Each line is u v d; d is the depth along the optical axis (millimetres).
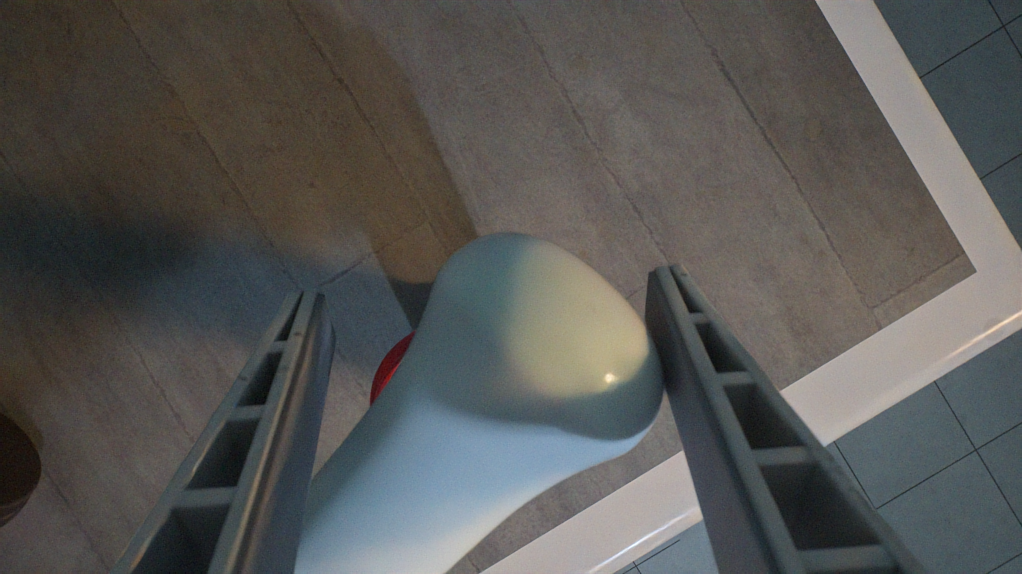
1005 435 1237
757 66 377
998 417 1236
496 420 85
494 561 394
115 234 387
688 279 101
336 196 384
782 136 379
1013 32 1200
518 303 83
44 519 396
